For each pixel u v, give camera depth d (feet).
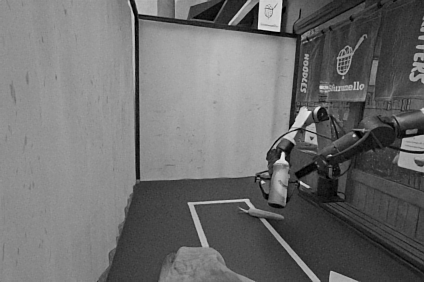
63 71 1.146
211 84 4.226
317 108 2.893
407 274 2.062
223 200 3.457
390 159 13.622
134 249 2.213
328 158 1.773
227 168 4.584
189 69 4.112
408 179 12.541
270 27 7.738
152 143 4.159
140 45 3.842
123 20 2.925
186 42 4.023
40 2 0.928
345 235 2.616
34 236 0.855
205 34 4.055
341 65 5.057
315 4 6.305
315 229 2.716
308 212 3.159
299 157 7.116
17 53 0.749
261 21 7.642
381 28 10.897
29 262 0.845
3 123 0.712
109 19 2.043
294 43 4.464
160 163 4.248
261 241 2.428
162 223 2.716
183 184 4.084
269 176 2.493
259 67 4.392
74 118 1.231
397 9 3.871
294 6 7.323
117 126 2.476
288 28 7.664
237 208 3.201
